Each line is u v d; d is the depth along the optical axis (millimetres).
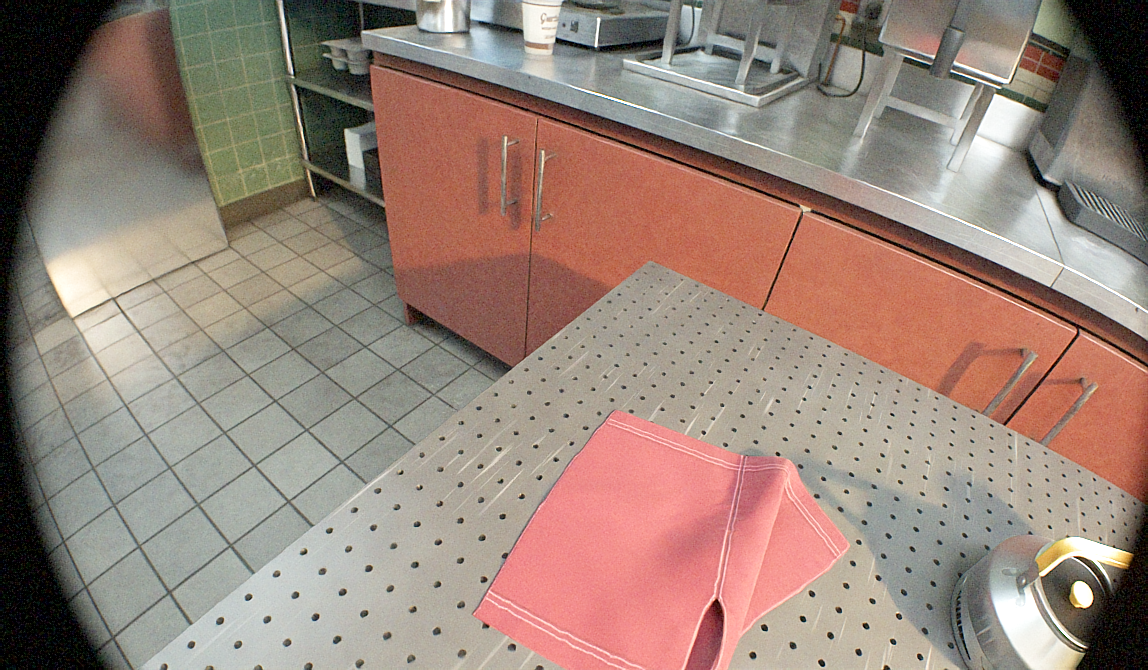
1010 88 1026
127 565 953
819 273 790
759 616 388
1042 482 527
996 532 470
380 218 2189
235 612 339
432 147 1158
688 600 379
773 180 781
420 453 472
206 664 308
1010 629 332
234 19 1649
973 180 788
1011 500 504
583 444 502
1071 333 611
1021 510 494
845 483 502
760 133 788
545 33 1019
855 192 692
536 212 1012
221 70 1700
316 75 1898
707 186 828
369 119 2293
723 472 493
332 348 1547
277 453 1237
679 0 948
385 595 369
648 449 504
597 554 414
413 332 1649
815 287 805
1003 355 681
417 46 1019
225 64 1702
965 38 685
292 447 1257
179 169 1608
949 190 719
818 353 662
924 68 1115
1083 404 603
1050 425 680
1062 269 579
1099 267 598
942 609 404
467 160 1114
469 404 524
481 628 360
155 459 1162
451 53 979
